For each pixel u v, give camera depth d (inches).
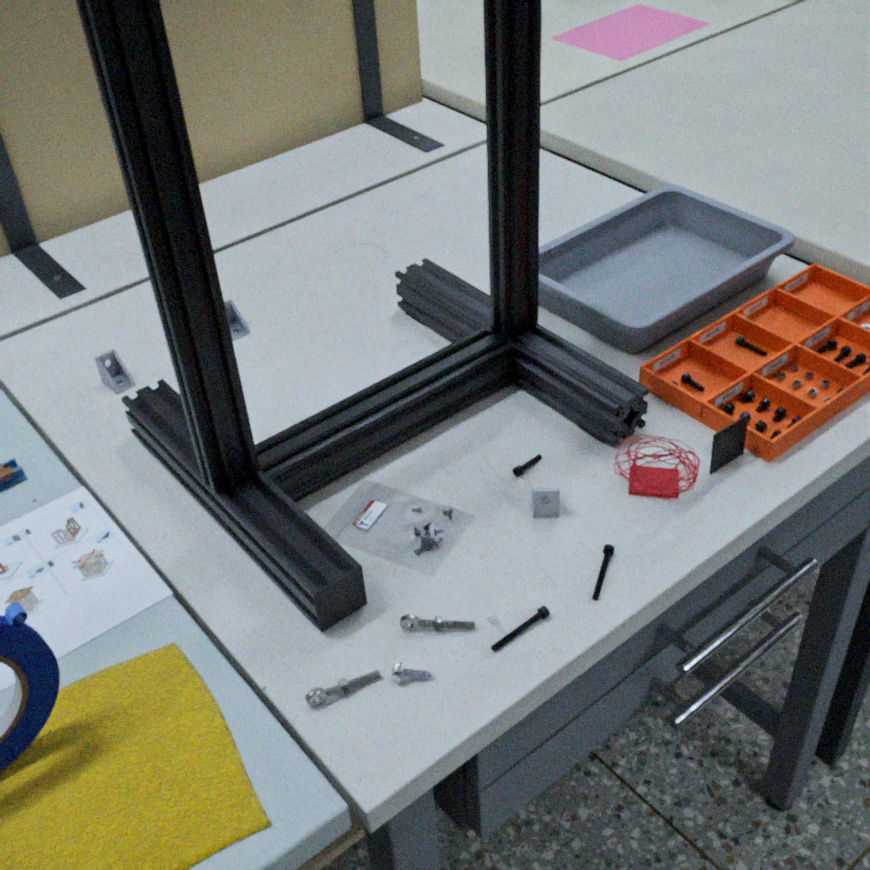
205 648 27.35
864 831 54.67
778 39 58.63
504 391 36.41
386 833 28.37
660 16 62.54
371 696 26.85
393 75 54.45
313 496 32.80
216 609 29.41
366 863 54.80
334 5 50.26
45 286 43.64
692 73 55.51
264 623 28.92
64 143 45.07
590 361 34.69
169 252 25.98
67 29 42.88
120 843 23.19
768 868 53.42
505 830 55.80
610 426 33.19
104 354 37.57
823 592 45.31
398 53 53.99
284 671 27.61
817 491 32.82
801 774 53.63
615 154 48.53
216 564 30.76
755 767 57.87
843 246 41.13
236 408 29.78
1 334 41.00
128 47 22.61
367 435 33.08
